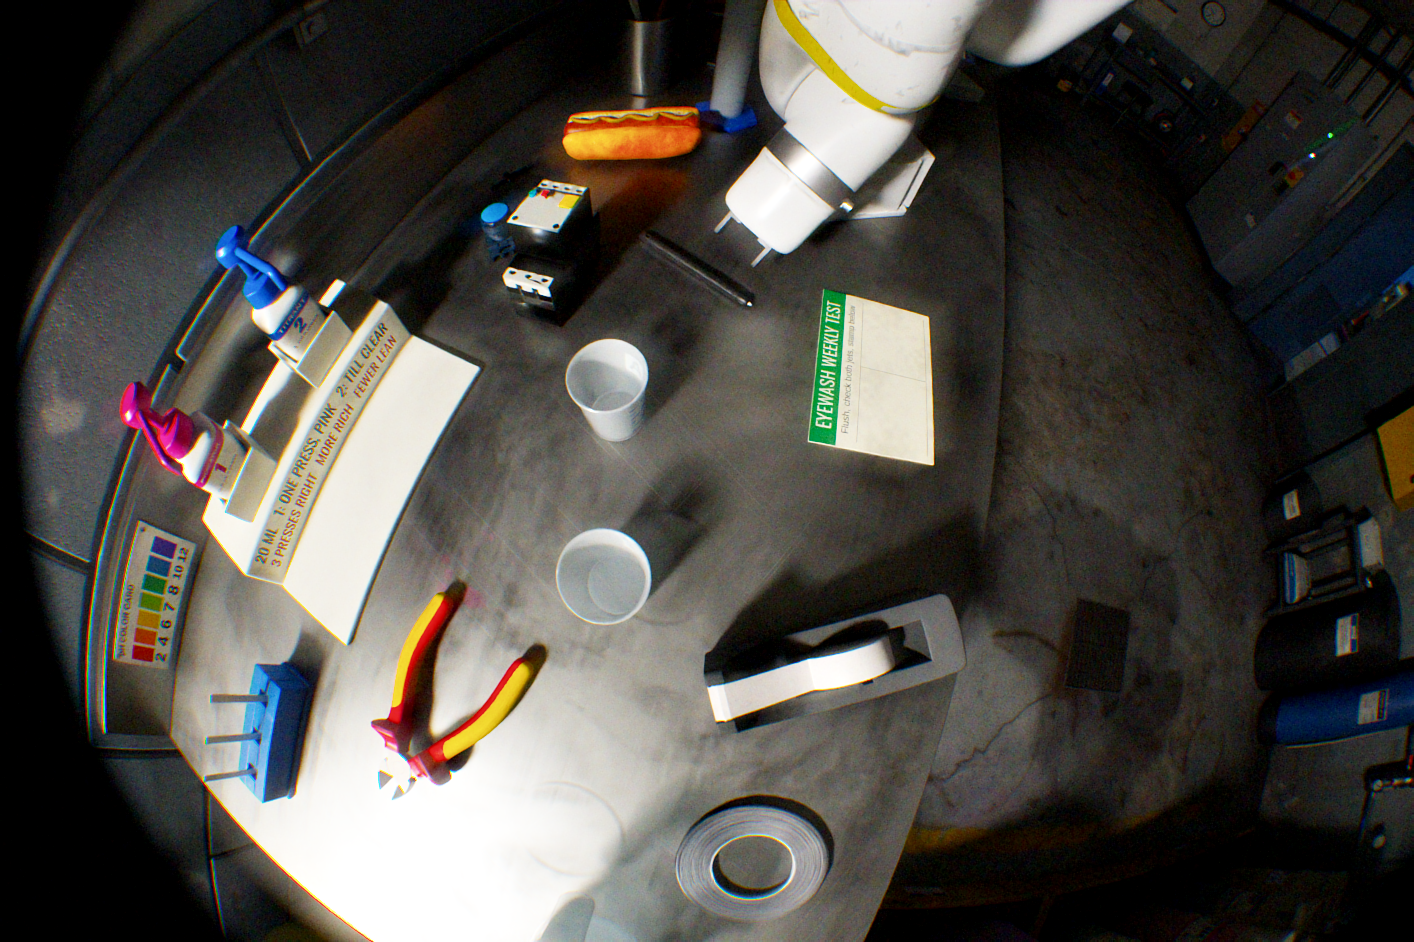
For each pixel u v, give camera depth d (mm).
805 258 438
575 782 219
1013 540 1359
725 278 408
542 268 314
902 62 199
